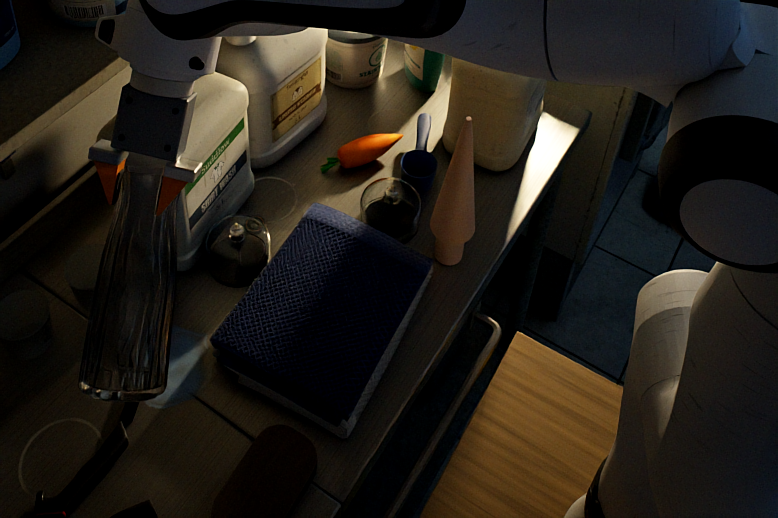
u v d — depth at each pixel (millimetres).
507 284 2192
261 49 1268
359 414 1077
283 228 1293
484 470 1042
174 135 779
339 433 1049
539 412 1099
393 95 1522
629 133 1772
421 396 1791
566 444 1069
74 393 1087
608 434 1080
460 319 1186
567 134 1461
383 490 1661
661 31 541
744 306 631
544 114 1496
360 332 1106
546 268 2074
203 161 1159
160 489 1001
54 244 1260
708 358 672
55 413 1067
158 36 747
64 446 1036
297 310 1141
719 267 668
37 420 1059
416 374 1120
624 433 835
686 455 685
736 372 652
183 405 1079
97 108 1356
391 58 1598
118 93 1386
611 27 551
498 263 1270
